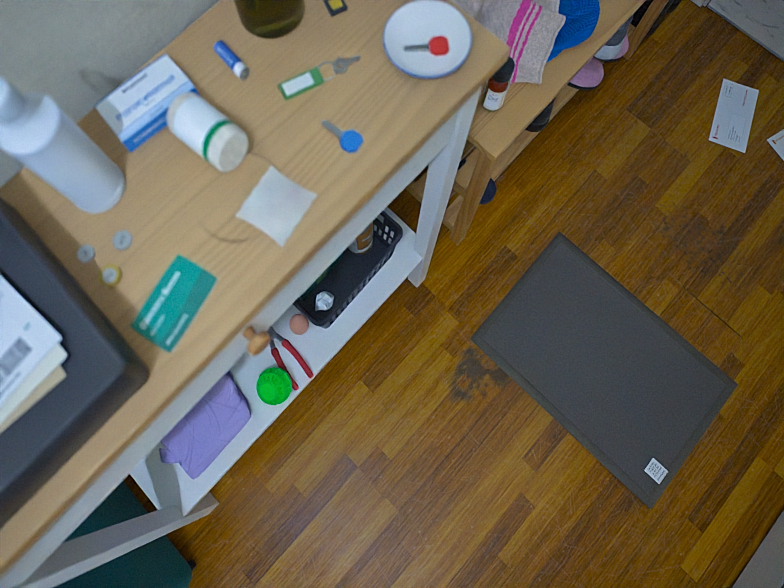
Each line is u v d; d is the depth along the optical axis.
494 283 1.302
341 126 0.512
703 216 1.339
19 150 0.386
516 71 0.904
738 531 1.147
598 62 1.320
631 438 1.193
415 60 0.522
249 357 1.046
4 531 0.422
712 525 1.151
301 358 1.031
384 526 1.162
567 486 1.177
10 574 0.484
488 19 0.899
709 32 1.483
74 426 0.393
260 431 1.009
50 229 0.490
